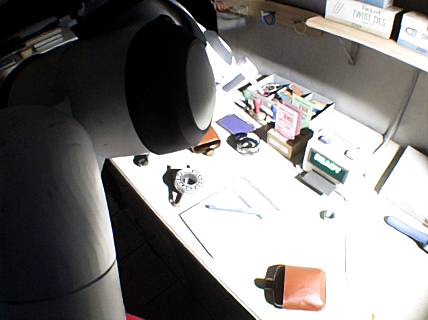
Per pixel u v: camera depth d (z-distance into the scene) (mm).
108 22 212
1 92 208
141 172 828
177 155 868
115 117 183
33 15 3101
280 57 1061
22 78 199
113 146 204
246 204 712
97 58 179
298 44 959
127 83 170
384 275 545
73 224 143
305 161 752
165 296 1413
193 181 789
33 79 191
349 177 650
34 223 126
